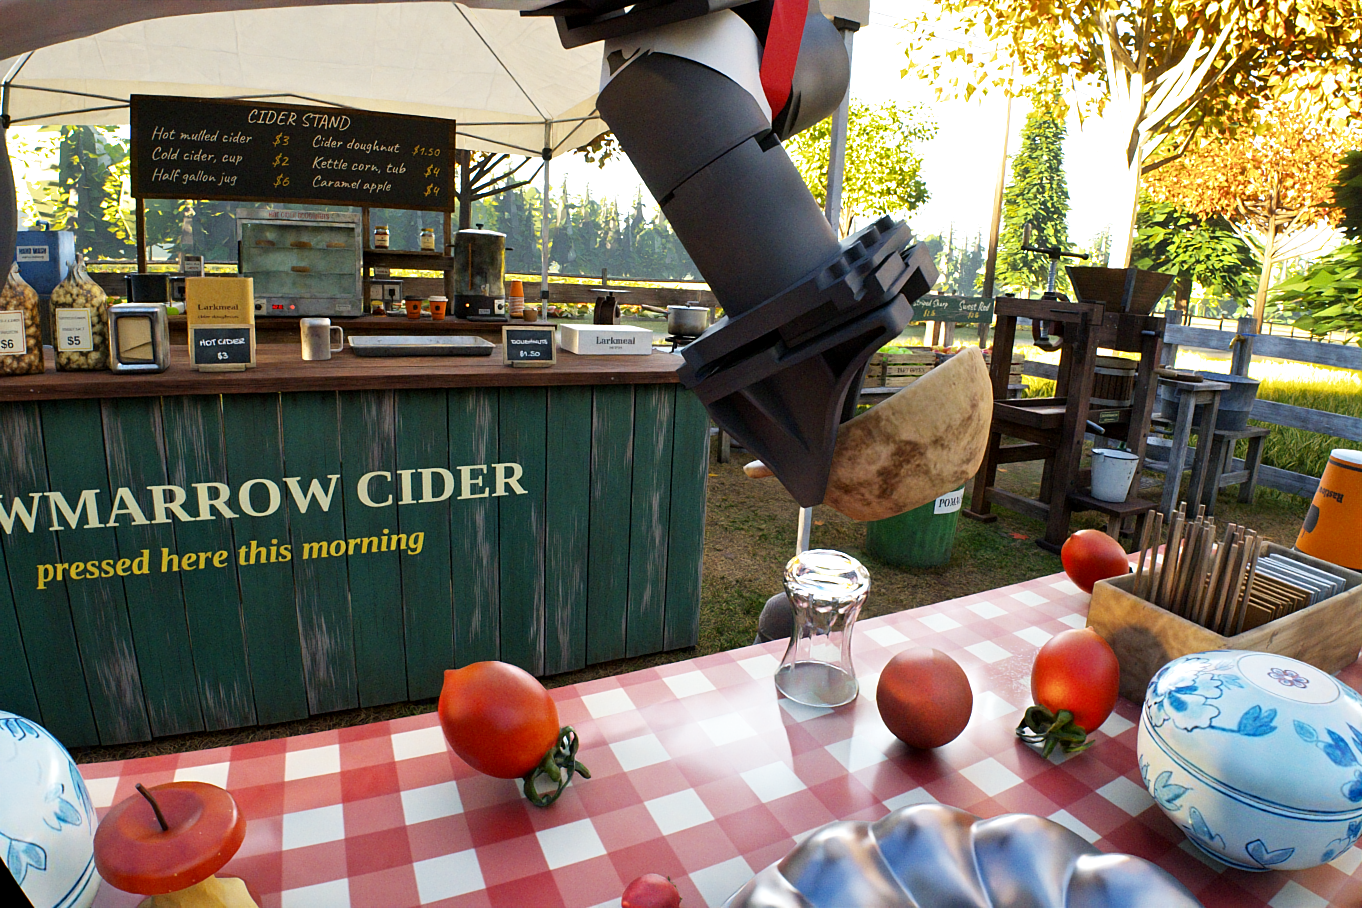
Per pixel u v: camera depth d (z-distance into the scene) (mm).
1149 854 339
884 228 302
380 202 3865
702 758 413
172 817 247
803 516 2041
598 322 4135
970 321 6014
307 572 1659
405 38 3433
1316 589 511
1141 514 3170
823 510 3701
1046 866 289
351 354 1925
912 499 332
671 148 268
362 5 3162
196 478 1505
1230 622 455
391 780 373
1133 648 485
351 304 3526
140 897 269
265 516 1591
